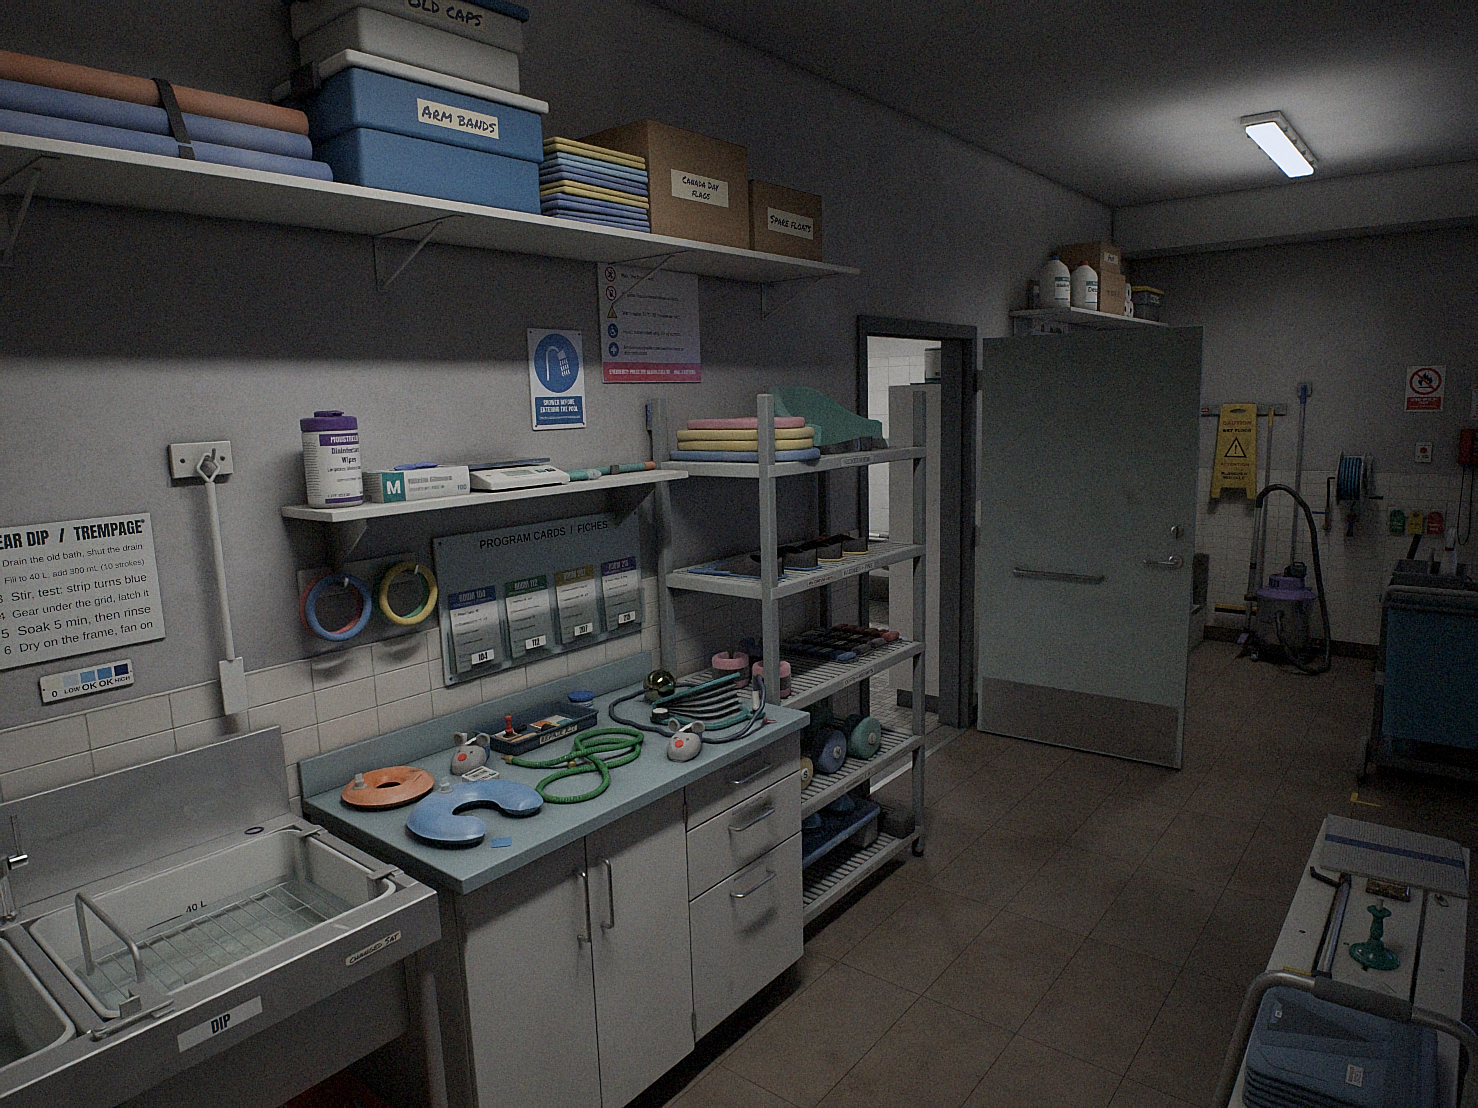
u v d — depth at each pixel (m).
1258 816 3.890
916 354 7.785
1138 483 4.312
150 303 1.848
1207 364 6.408
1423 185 5.179
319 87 1.850
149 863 1.906
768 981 2.672
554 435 2.685
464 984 1.847
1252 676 5.780
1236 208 5.790
